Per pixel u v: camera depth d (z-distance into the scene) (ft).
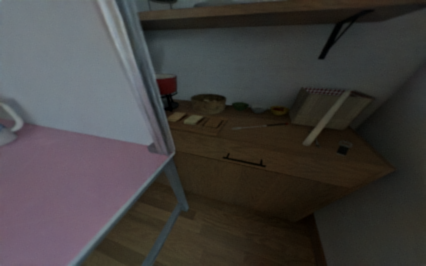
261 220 2.967
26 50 1.145
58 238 0.850
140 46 0.839
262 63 2.150
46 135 1.901
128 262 2.343
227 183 2.434
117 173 1.316
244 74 2.344
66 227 0.904
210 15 1.397
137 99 1.047
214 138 1.704
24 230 0.886
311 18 1.425
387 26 1.537
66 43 1.000
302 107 1.839
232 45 2.103
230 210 3.150
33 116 1.986
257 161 1.765
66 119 1.795
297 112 1.925
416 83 1.677
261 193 2.319
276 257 2.426
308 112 1.862
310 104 1.791
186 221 2.930
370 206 1.786
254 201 2.617
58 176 1.275
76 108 1.556
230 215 3.052
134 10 0.748
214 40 2.128
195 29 2.102
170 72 2.734
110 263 2.329
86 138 1.848
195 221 2.932
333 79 2.022
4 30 1.061
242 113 2.391
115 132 1.705
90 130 1.837
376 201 1.731
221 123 1.915
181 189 2.333
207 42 2.175
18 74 1.396
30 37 1.044
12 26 1.017
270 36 1.896
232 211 3.130
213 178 2.461
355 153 1.442
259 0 1.691
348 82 1.994
